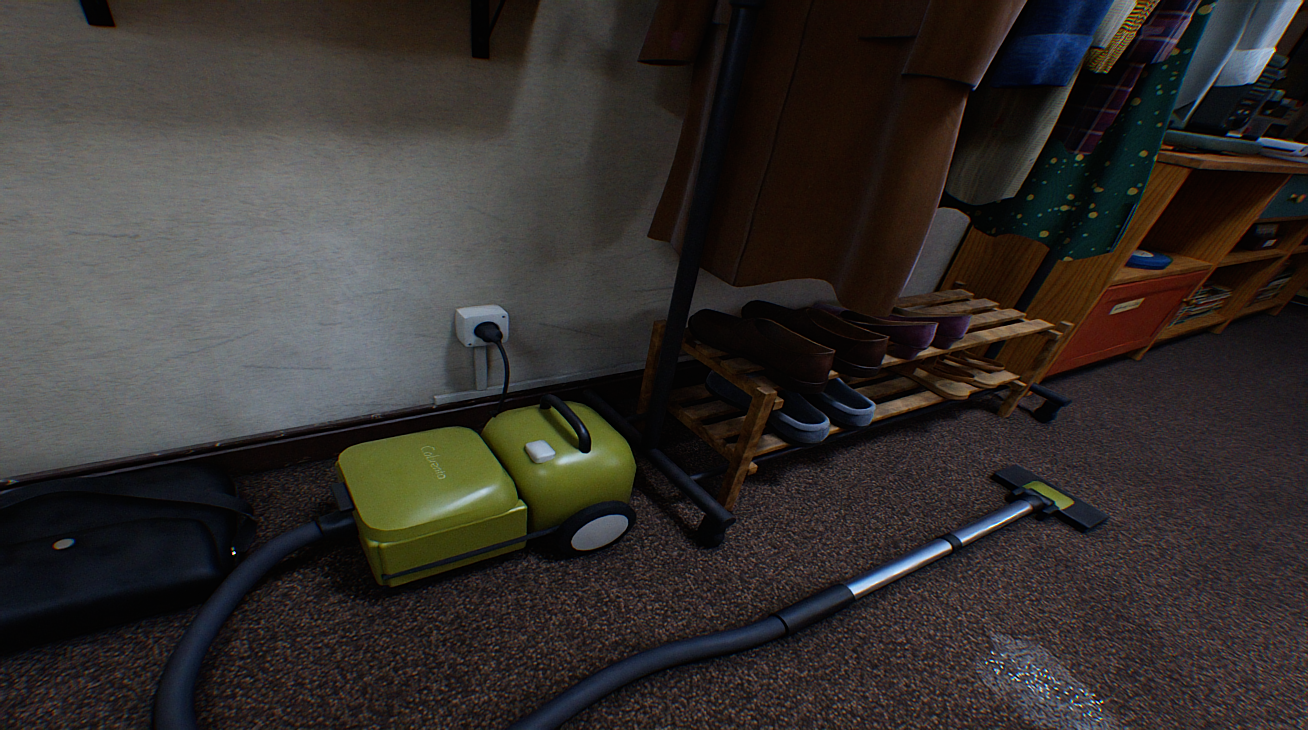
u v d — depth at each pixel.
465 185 0.855
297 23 0.647
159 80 0.621
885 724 0.712
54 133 0.607
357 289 0.875
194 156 0.678
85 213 0.662
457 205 0.868
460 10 0.714
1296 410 1.661
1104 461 1.303
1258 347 2.110
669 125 0.951
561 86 0.831
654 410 0.963
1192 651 0.858
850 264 0.725
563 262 1.021
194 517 0.789
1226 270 2.112
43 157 0.614
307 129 0.716
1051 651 0.834
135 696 0.640
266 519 0.890
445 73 0.750
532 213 0.935
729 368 0.934
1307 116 2.223
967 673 0.788
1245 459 1.380
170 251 0.727
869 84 0.643
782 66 0.686
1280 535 1.132
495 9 0.731
